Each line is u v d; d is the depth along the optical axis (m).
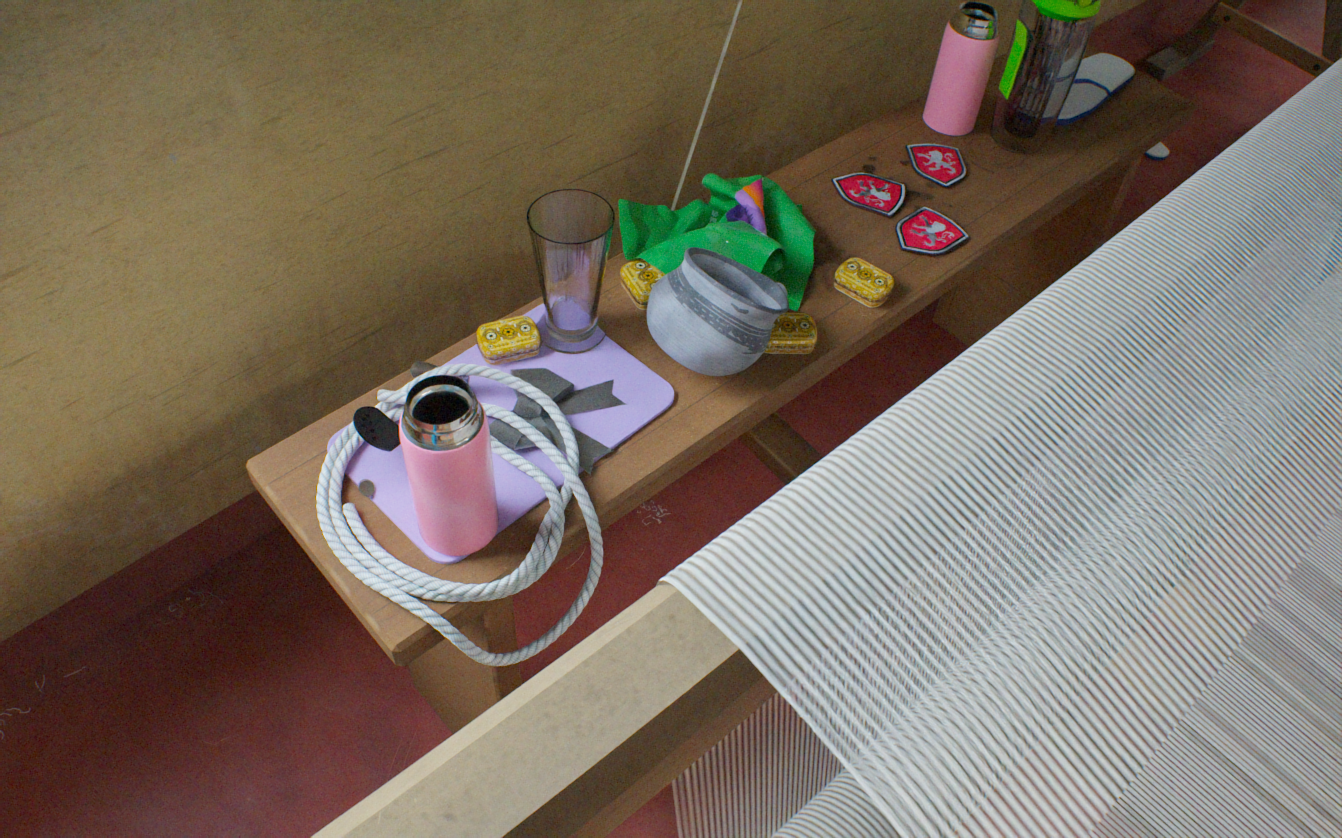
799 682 0.734
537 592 1.497
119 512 1.306
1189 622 0.540
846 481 0.559
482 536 0.869
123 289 1.114
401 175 1.296
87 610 1.368
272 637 1.429
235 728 1.341
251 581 1.484
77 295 1.076
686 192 1.736
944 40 1.238
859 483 0.559
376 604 0.850
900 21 1.850
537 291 1.630
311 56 1.099
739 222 1.095
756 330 0.962
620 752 0.461
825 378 1.787
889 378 1.794
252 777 1.300
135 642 1.410
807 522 0.541
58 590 1.309
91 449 1.214
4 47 0.863
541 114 1.396
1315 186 0.772
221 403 1.320
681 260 1.082
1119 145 1.328
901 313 1.112
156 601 1.453
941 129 1.308
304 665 1.405
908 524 0.549
